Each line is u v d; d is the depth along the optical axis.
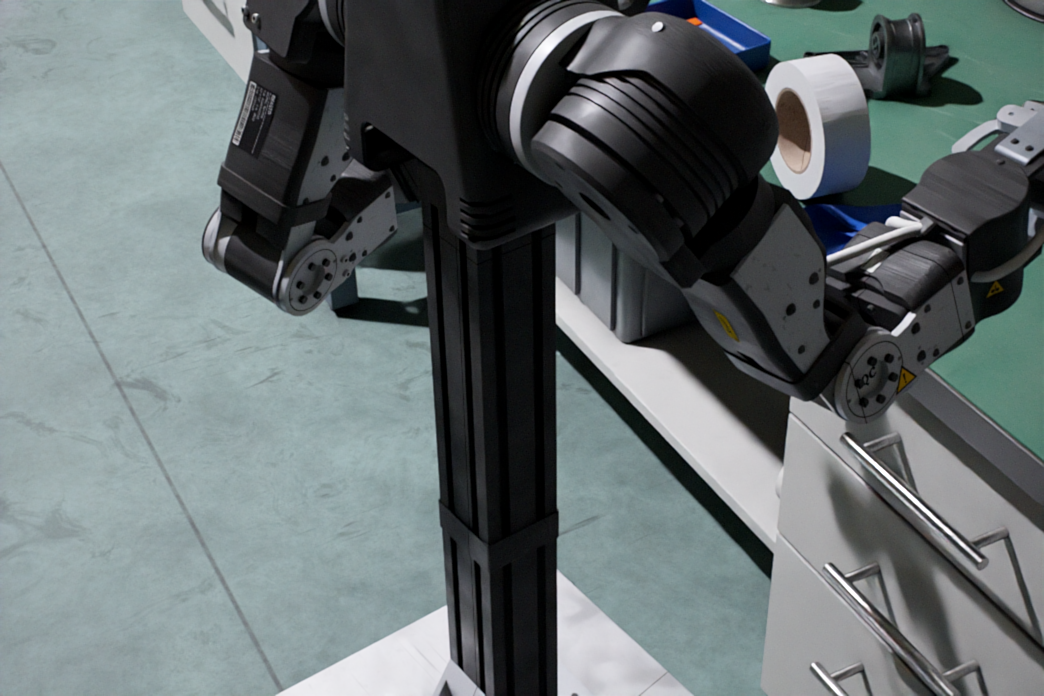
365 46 0.925
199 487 2.392
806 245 0.884
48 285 2.832
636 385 2.216
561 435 2.476
